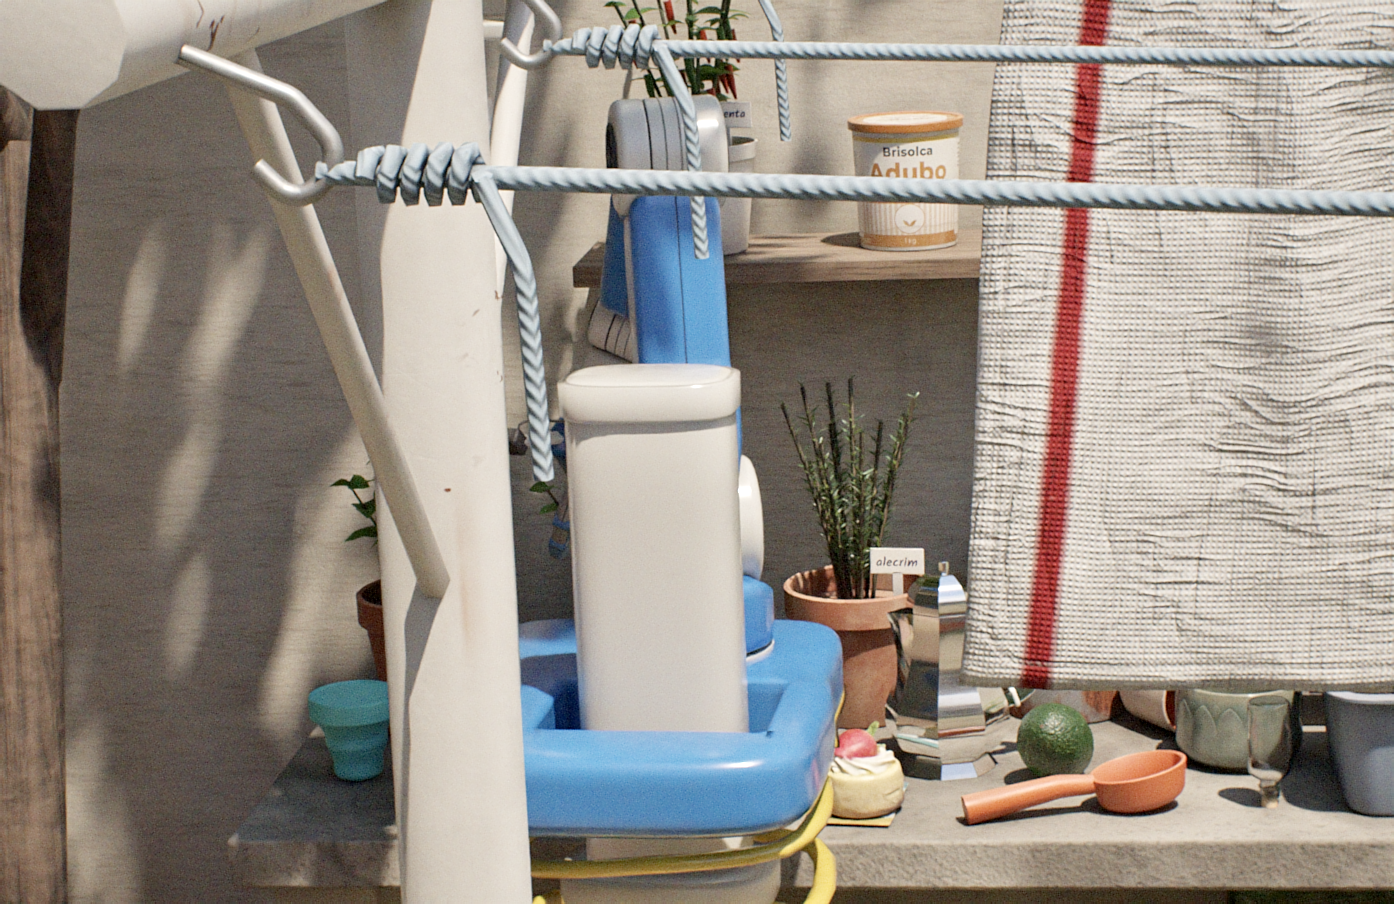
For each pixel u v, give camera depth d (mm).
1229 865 2771
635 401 2387
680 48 1042
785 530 3293
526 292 715
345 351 939
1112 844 2781
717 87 3117
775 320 3246
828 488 3088
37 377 2871
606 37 1043
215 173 3285
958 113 3178
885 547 3284
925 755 2958
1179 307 1366
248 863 2884
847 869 2815
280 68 3253
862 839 2810
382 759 3047
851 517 3281
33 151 2765
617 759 2375
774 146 3208
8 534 2869
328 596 3369
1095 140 1354
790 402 3263
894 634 2966
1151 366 1373
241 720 3412
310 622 3378
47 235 2808
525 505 3321
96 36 678
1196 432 1377
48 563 2885
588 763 2376
